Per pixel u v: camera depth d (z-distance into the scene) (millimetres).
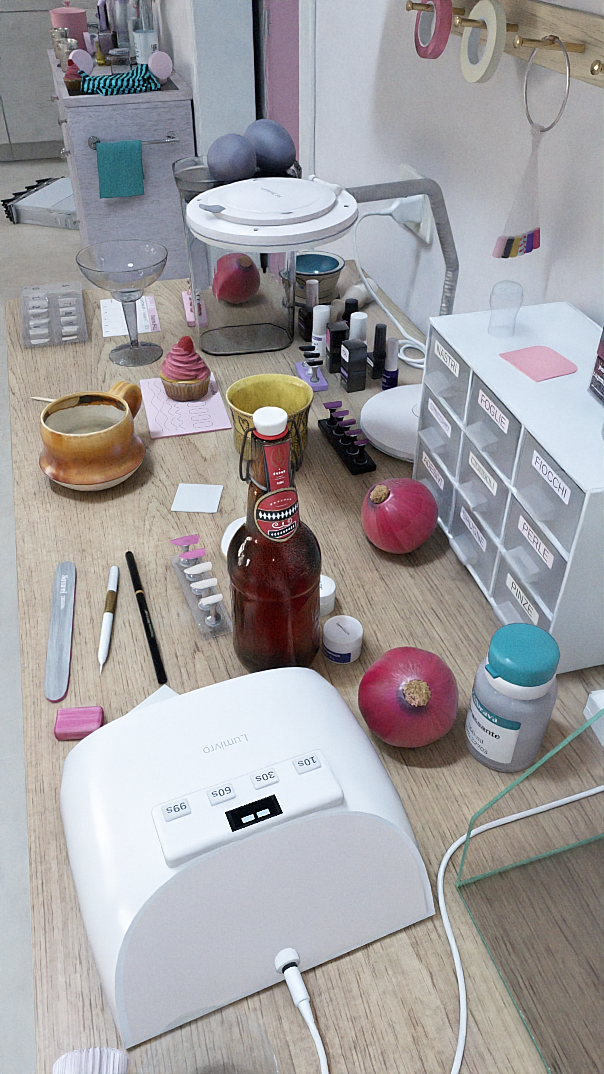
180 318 1266
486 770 632
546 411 660
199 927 481
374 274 1381
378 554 831
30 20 4251
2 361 2785
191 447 985
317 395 1082
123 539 850
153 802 498
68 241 3676
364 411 1014
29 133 4559
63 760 640
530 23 814
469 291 1067
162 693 689
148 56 2813
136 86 2553
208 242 693
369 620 758
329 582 760
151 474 941
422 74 1084
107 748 537
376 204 1317
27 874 1368
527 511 667
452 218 1076
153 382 1103
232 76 2492
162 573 809
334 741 539
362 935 524
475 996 506
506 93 902
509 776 628
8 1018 1198
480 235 1013
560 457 609
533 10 806
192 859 473
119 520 875
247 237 669
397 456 955
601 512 590
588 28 733
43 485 924
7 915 1314
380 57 1202
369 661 719
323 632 711
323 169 1535
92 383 1107
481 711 606
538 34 805
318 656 724
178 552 834
